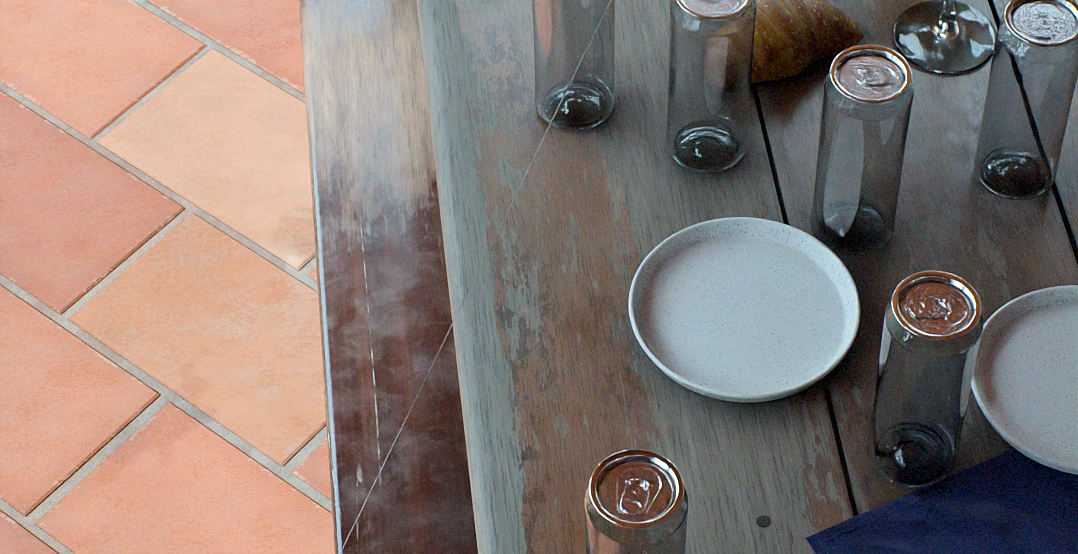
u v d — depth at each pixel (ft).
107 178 9.639
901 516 5.395
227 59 10.078
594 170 6.108
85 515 8.559
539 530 5.385
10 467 8.702
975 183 6.062
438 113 6.261
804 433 5.552
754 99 6.333
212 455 8.725
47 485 8.647
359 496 6.806
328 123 7.777
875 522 5.385
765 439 5.543
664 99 6.271
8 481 8.661
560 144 6.170
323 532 8.497
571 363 5.698
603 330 5.763
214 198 9.558
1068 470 5.410
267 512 8.557
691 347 5.693
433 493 6.809
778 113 6.234
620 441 5.545
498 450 5.533
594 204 6.032
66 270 9.321
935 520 5.385
